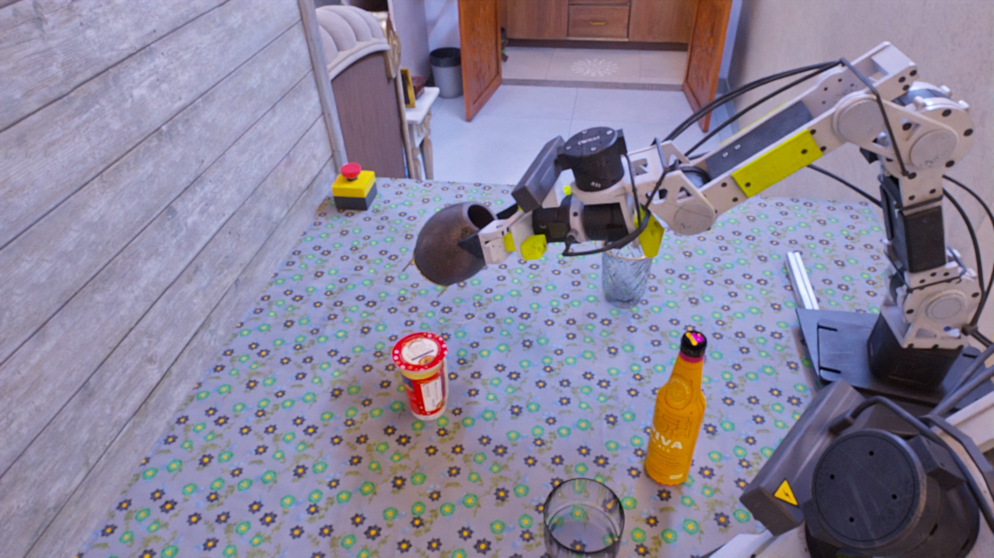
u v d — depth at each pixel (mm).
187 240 872
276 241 1118
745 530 715
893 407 365
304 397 889
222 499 766
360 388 899
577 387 889
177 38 824
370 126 1812
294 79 1143
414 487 771
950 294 732
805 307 977
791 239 1152
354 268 1122
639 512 736
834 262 1095
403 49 3416
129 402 782
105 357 738
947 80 1240
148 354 810
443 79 3738
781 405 853
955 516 303
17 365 624
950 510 302
